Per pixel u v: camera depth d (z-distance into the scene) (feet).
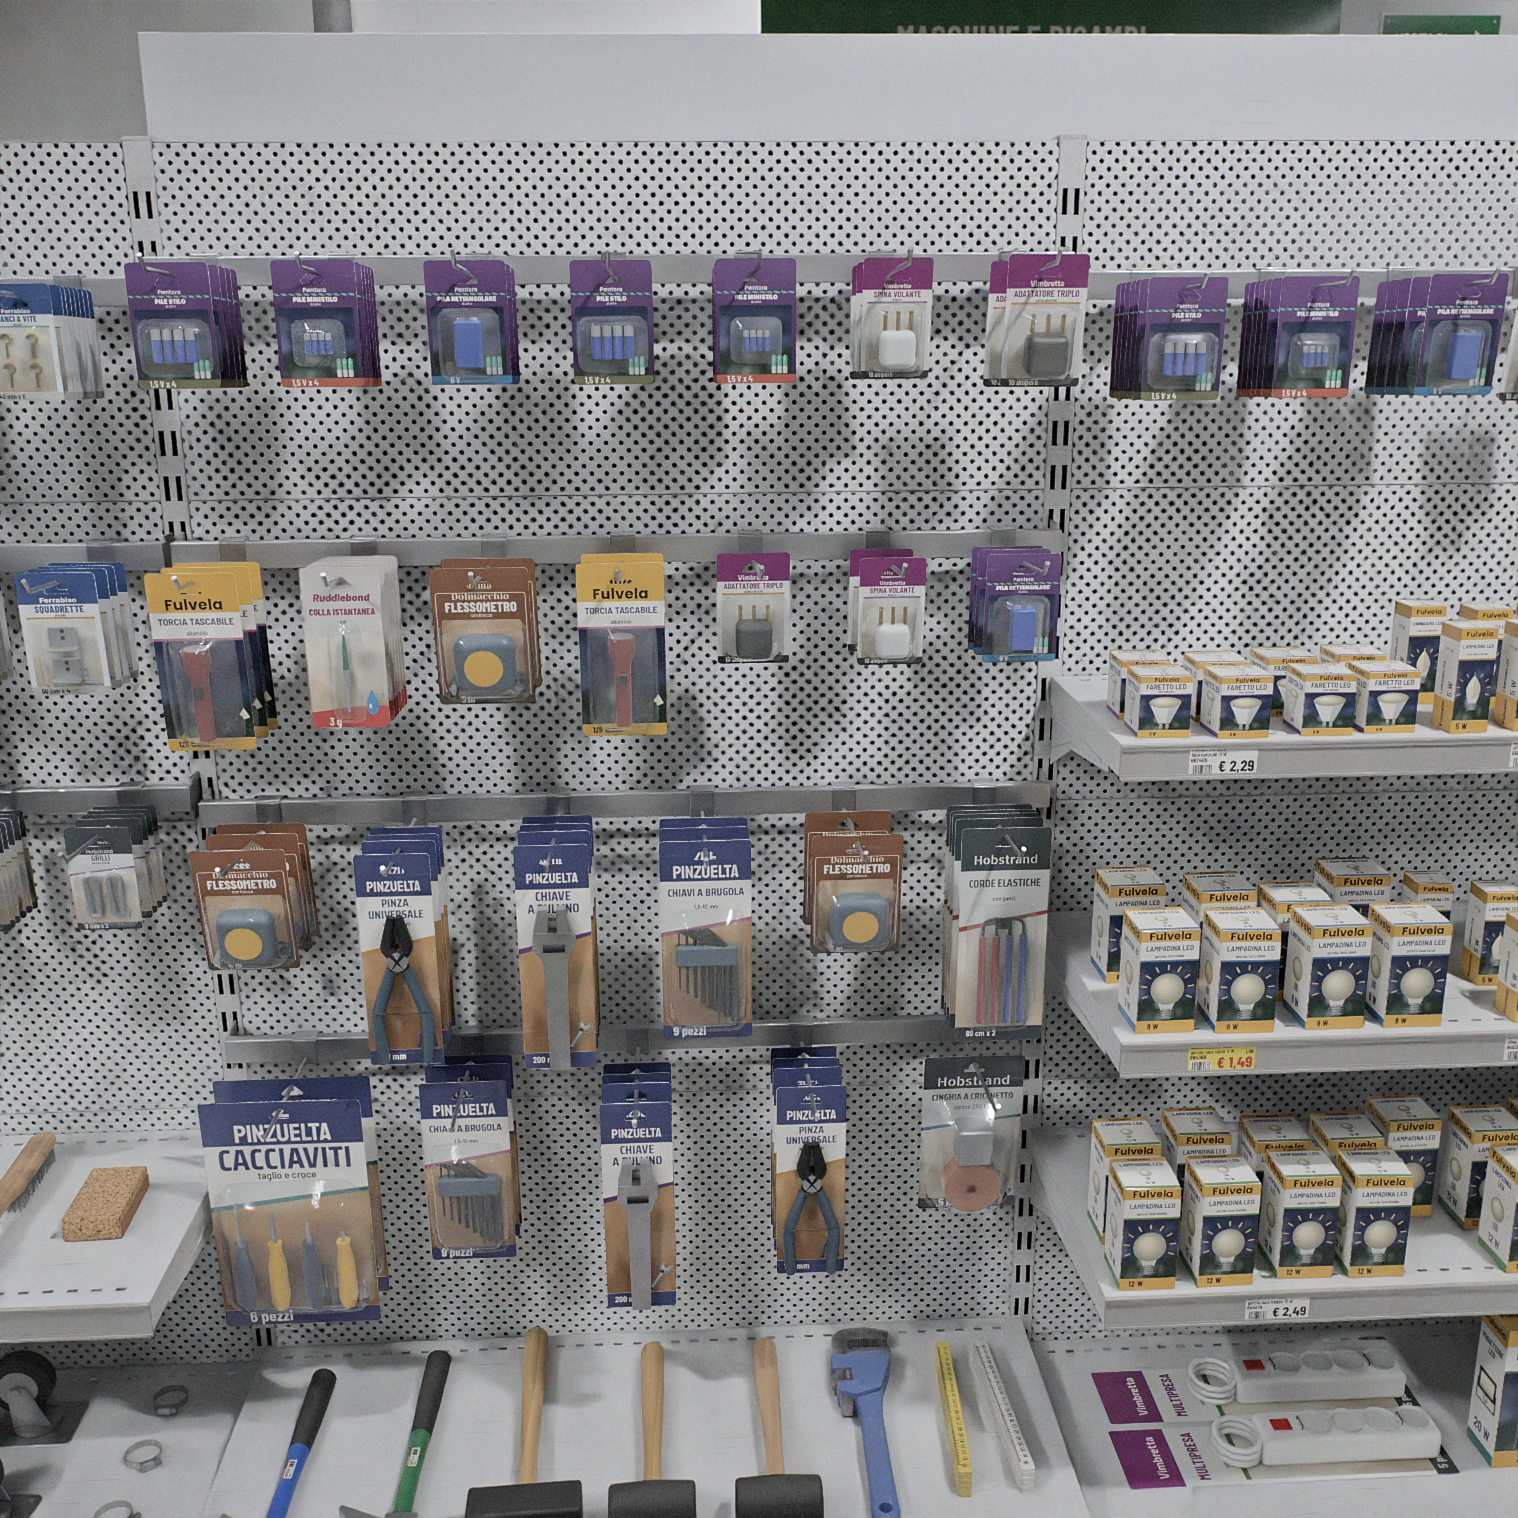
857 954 6.560
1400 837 6.555
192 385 5.131
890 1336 6.808
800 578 6.004
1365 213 5.756
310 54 5.541
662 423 5.818
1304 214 5.745
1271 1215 5.682
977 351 5.812
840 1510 5.829
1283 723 5.441
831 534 5.810
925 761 6.230
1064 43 5.671
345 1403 6.416
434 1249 6.182
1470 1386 6.667
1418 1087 6.751
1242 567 6.089
